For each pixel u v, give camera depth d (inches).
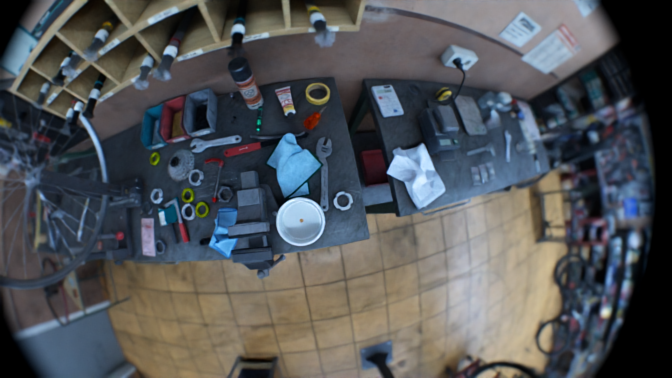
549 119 27.12
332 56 22.02
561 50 10.47
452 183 24.93
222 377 44.22
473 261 55.61
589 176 44.63
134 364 39.58
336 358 48.44
